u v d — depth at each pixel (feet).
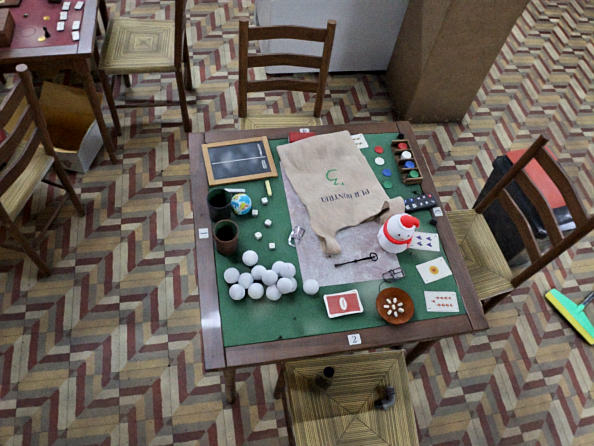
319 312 4.216
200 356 6.285
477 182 8.424
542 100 9.884
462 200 8.165
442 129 9.054
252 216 4.687
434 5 7.258
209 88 9.008
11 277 6.583
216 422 5.858
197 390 6.044
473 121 9.273
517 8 7.017
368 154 5.278
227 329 4.048
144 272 6.851
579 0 12.496
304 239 4.601
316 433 4.529
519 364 6.655
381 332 4.168
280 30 5.750
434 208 4.959
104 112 8.428
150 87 8.876
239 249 4.475
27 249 5.963
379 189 4.966
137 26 7.534
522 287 7.350
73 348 6.153
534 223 6.230
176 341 6.360
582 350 6.859
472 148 8.869
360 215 4.783
